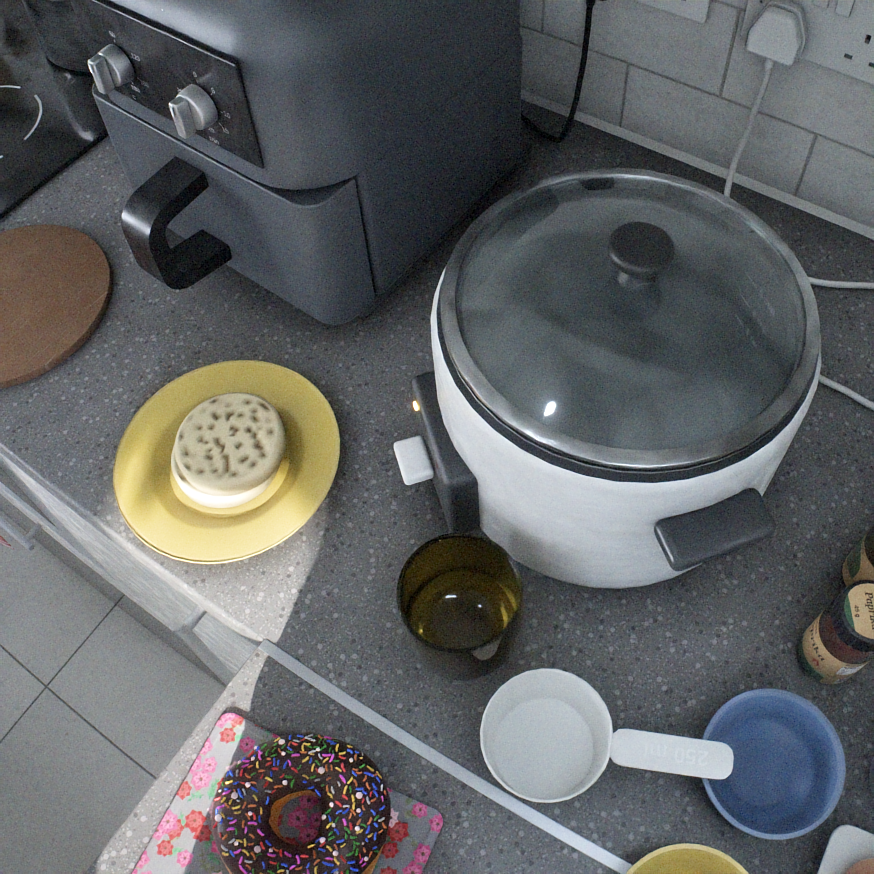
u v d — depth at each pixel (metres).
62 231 0.779
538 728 0.528
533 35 0.891
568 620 0.579
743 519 0.486
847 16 0.687
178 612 0.968
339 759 0.469
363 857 0.440
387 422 0.676
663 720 0.537
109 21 0.576
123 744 1.275
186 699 1.334
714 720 0.500
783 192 0.864
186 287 0.686
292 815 0.483
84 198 0.823
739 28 0.763
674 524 0.483
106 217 0.807
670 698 0.546
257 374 0.680
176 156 0.657
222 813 0.440
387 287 0.731
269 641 0.556
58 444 0.643
